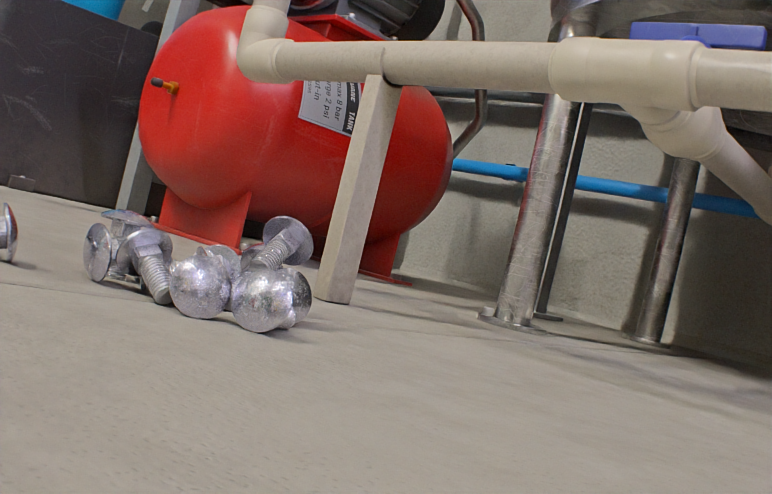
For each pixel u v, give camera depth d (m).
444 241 1.565
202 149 0.845
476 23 1.076
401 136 0.996
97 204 1.189
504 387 0.355
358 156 0.561
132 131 1.211
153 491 0.131
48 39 1.074
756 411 0.482
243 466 0.158
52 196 1.133
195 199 0.911
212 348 0.280
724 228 1.188
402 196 1.035
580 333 0.914
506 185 1.487
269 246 0.390
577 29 0.737
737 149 0.572
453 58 0.512
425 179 1.048
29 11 1.043
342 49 0.589
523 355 0.516
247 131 0.838
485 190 1.518
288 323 0.366
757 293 1.134
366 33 0.990
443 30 1.660
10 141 1.061
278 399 0.227
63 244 0.500
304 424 0.205
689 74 0.398
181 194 0.920
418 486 0.173
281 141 0.856
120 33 1.160
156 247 0.365
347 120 0.918
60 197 1.140
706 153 0.528
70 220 0.736
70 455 0.136
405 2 1.069
